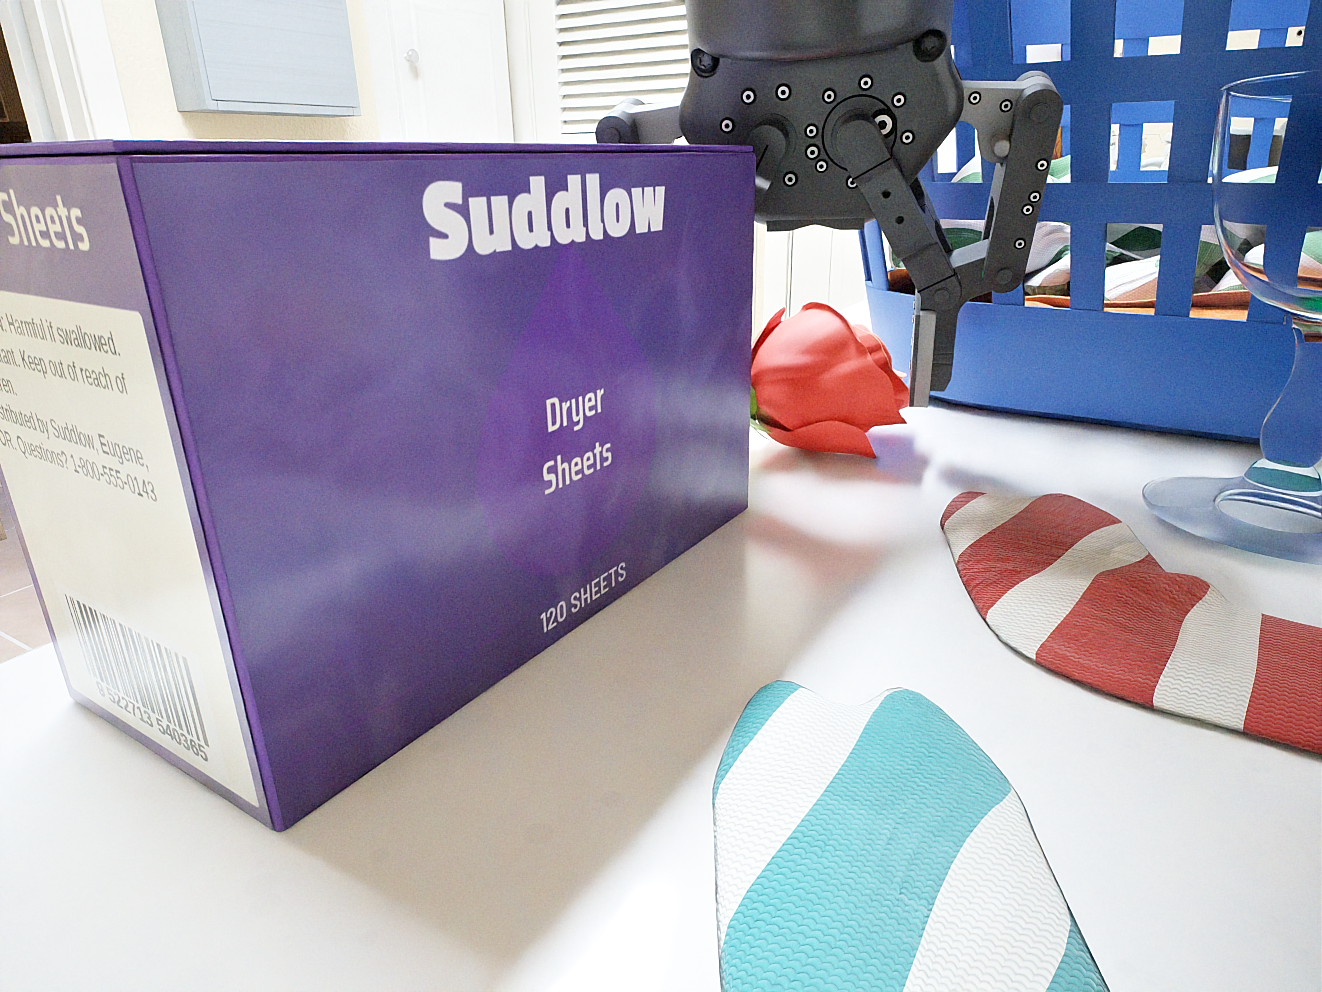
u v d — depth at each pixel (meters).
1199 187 0.291
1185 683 0.176
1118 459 0.317
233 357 0.122
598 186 0.182
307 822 0.148
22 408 0.146
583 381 0.191
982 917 0.122
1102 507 0.274
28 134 4.370
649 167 0.196
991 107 0.243
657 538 0.231
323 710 0.147
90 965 0.122
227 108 1.616
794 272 2.119
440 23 2.016
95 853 0.142
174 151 0.111
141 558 0.139
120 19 1.522
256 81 1.653
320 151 0.129
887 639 0.201
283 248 0.125
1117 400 0.339
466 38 2.092
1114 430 0.350
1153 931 0.125
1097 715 0.173
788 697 0.171
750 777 0.149
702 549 0.249
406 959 0.122
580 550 0.202
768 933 0.121
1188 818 0.146
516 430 0.175
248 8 1.615
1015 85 0.242
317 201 0.128
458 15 2.056
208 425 0.120
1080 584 0.208
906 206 0.253
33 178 0.118
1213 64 0.274
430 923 0.128
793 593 0.223
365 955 0.123
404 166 0.140
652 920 0.128
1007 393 0.360
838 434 0.307
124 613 0.150
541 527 0.188
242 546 0.128
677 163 0.205
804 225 0.271
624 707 0.177
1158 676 0.178
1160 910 0.128
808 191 0.263
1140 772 0.157
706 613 0.214
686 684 0.185
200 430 0.120
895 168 0.247
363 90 1.975
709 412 0.242
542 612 0.194
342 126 1.944
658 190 0.201
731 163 0.226
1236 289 0.340
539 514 0.186
